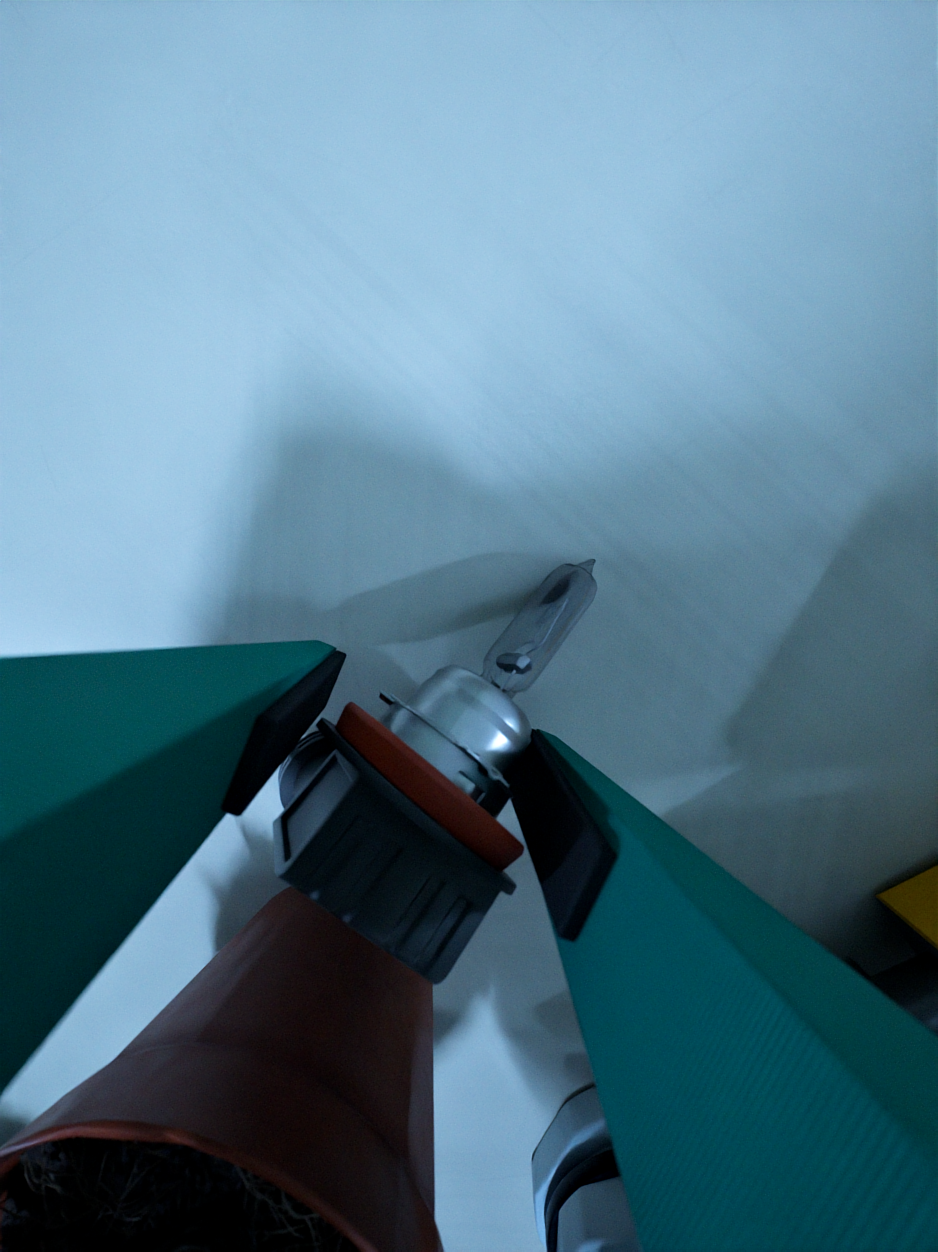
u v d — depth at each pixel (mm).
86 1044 95
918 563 65
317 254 72
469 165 68
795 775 70
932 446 63
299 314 73
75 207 76
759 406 66
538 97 65
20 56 75
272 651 51
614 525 70
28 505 84
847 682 68
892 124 60
